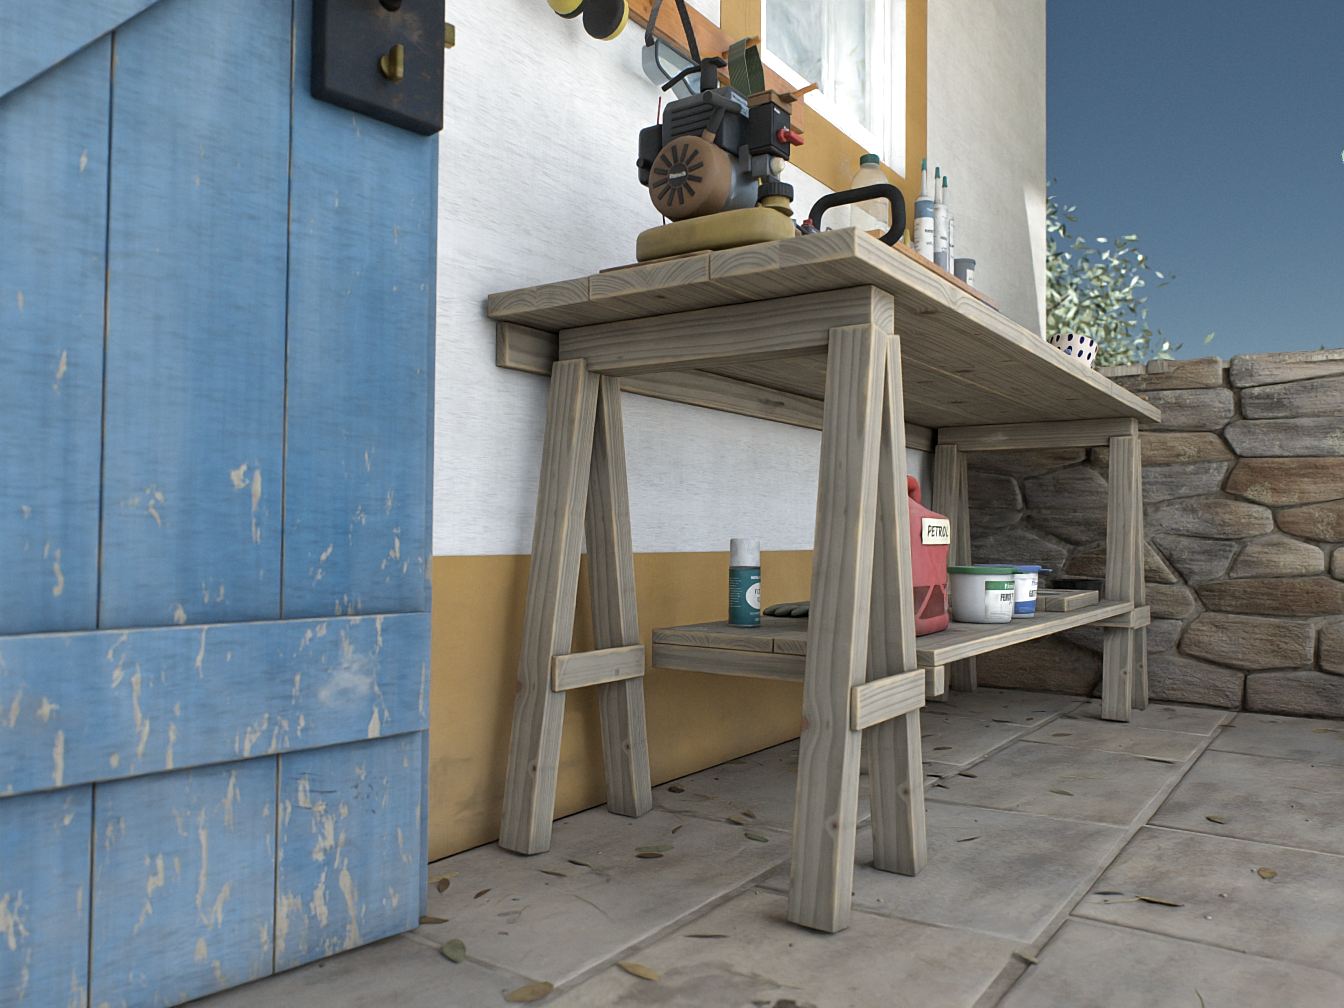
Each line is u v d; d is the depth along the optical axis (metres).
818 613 1.199
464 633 1.431
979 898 1.258
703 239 1.329
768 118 1.377
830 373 1.246
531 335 1.518
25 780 0.823
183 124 0.940
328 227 1.045
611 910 1.205
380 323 1.088
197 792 0.942
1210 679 2.694
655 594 1.810
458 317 1.429
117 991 0.890
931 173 2.965
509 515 1.510
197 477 0.946
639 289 1.292
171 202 0.931
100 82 0.889
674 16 1.839
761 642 1.502
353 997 0.974
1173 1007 0.968
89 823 0.875
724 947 1.100
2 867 0.828
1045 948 1.105
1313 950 1.108
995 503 3.026
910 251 2.379
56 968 0.856
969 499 3.080
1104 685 2.487
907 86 2.812
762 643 1.501
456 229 1.427
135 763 0.885
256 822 0.983
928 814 1.636
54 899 0.855
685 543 1.894
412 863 1.109
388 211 1.097
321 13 1.018
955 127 3.139
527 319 1.466
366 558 1.073
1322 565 2.556
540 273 1.570
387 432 1.093
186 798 0.935
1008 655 3.002
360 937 1.062
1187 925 1.177
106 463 0.889
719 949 1.095
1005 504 3.008
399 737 1.099
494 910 1.201
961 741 2.224
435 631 1.387
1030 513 2.992
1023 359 1.757
